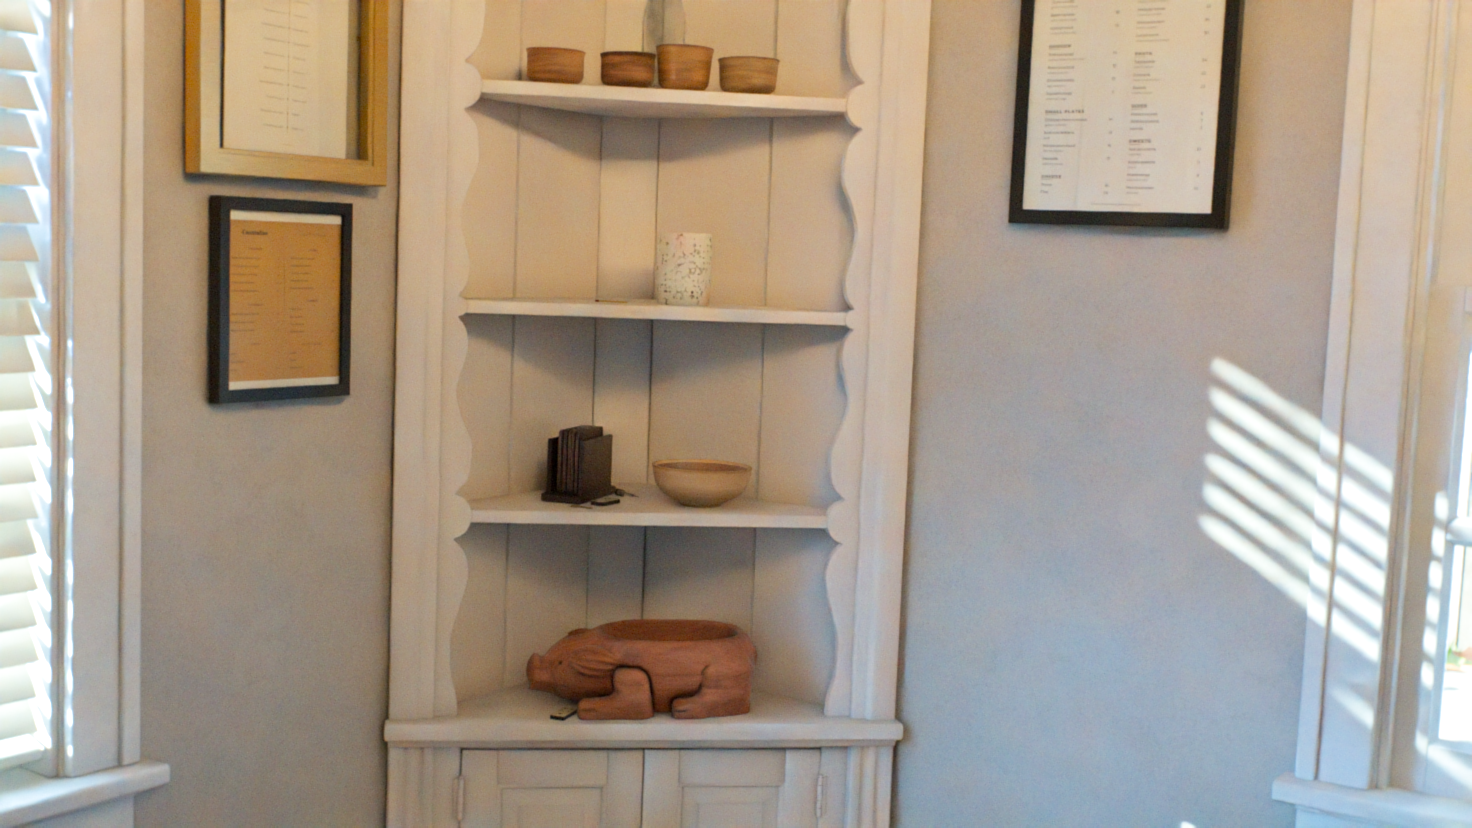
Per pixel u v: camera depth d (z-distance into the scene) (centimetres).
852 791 262.5
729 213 274.4
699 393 279.9
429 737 250.1
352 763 247.6
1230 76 224.9
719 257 276.0
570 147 273.8
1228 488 231.7
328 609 241.0
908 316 255.9
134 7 202.9
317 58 228.4
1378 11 215.3
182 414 217.0
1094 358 241.6
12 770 208.2
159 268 212.1
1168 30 230.3
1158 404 236.6
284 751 236.4
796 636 271.8
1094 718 244.9
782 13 266.4
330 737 243.5
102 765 209.6
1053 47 239.9
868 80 253.4
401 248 244.0
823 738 258.9
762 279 271.5
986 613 253.8
